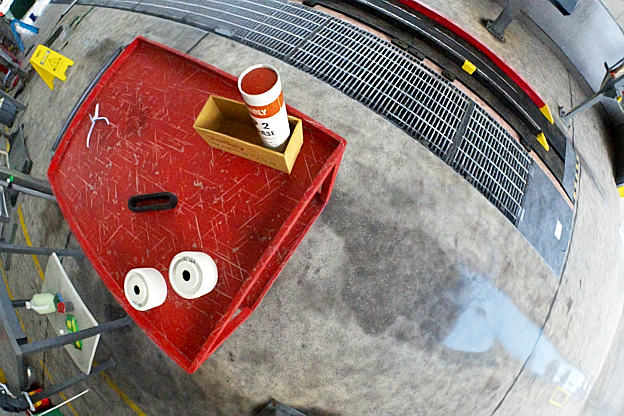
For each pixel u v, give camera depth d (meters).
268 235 0.474
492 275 1.187
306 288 1.173
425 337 1.134
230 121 0.506
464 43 1.431
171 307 0.445
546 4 1.158
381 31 1.428
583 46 1.126
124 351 1.071
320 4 1.464
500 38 1.512
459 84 1.389
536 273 1.187
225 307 0.450
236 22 1.450
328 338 1.134
